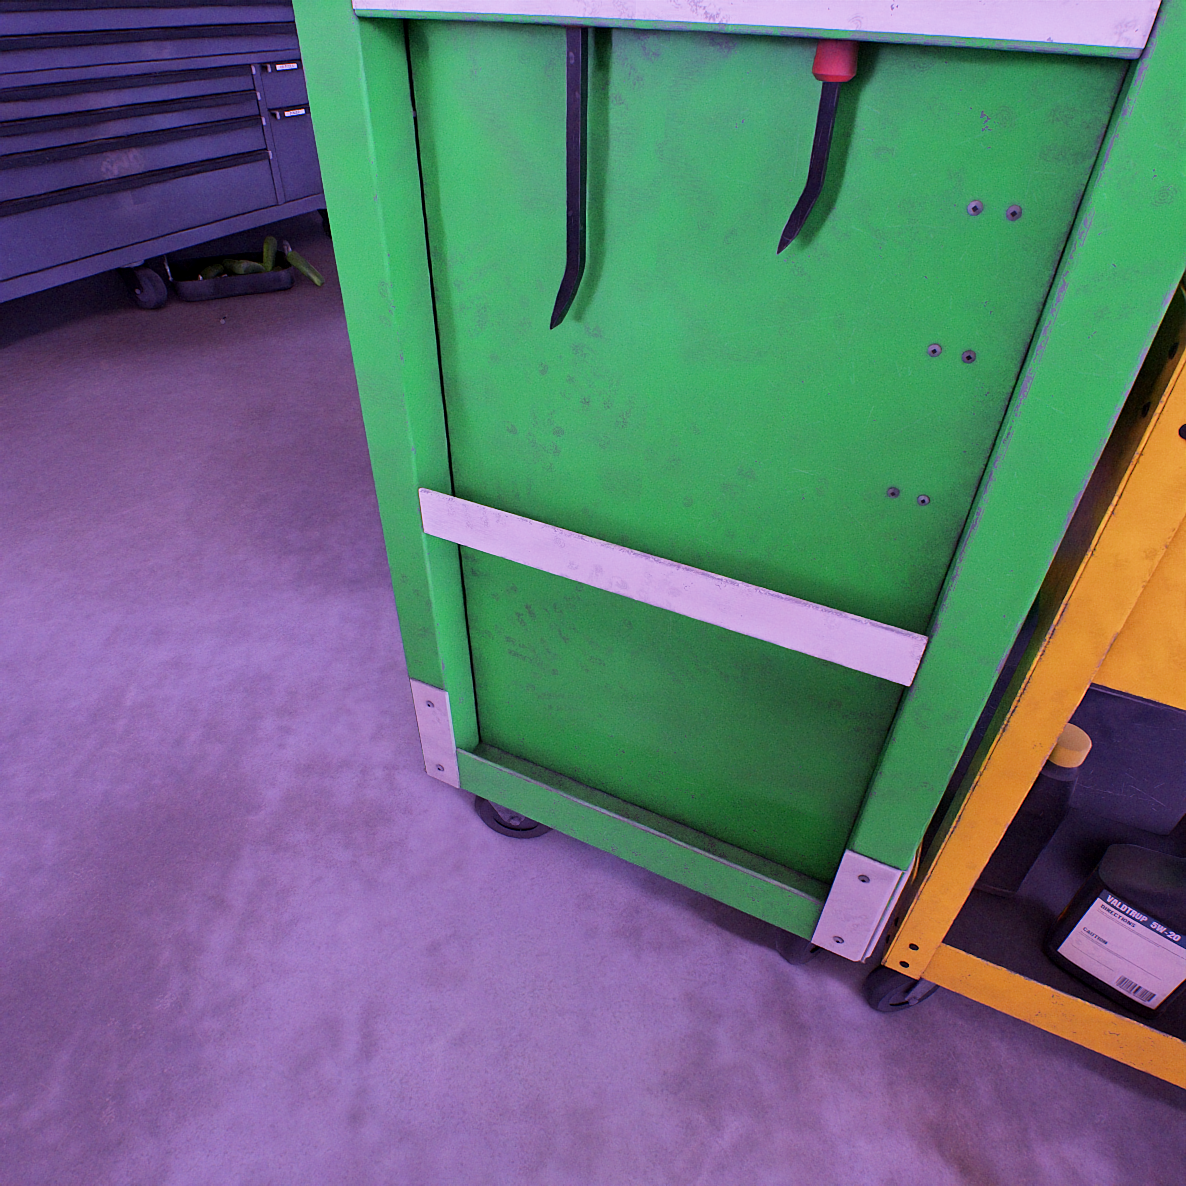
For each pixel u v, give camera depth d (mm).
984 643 512
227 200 2666
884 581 576
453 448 693
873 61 407
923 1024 854
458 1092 792
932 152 418
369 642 1324
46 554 1500
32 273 2178
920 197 432
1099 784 905
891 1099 794
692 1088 800
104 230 2324
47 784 1078
